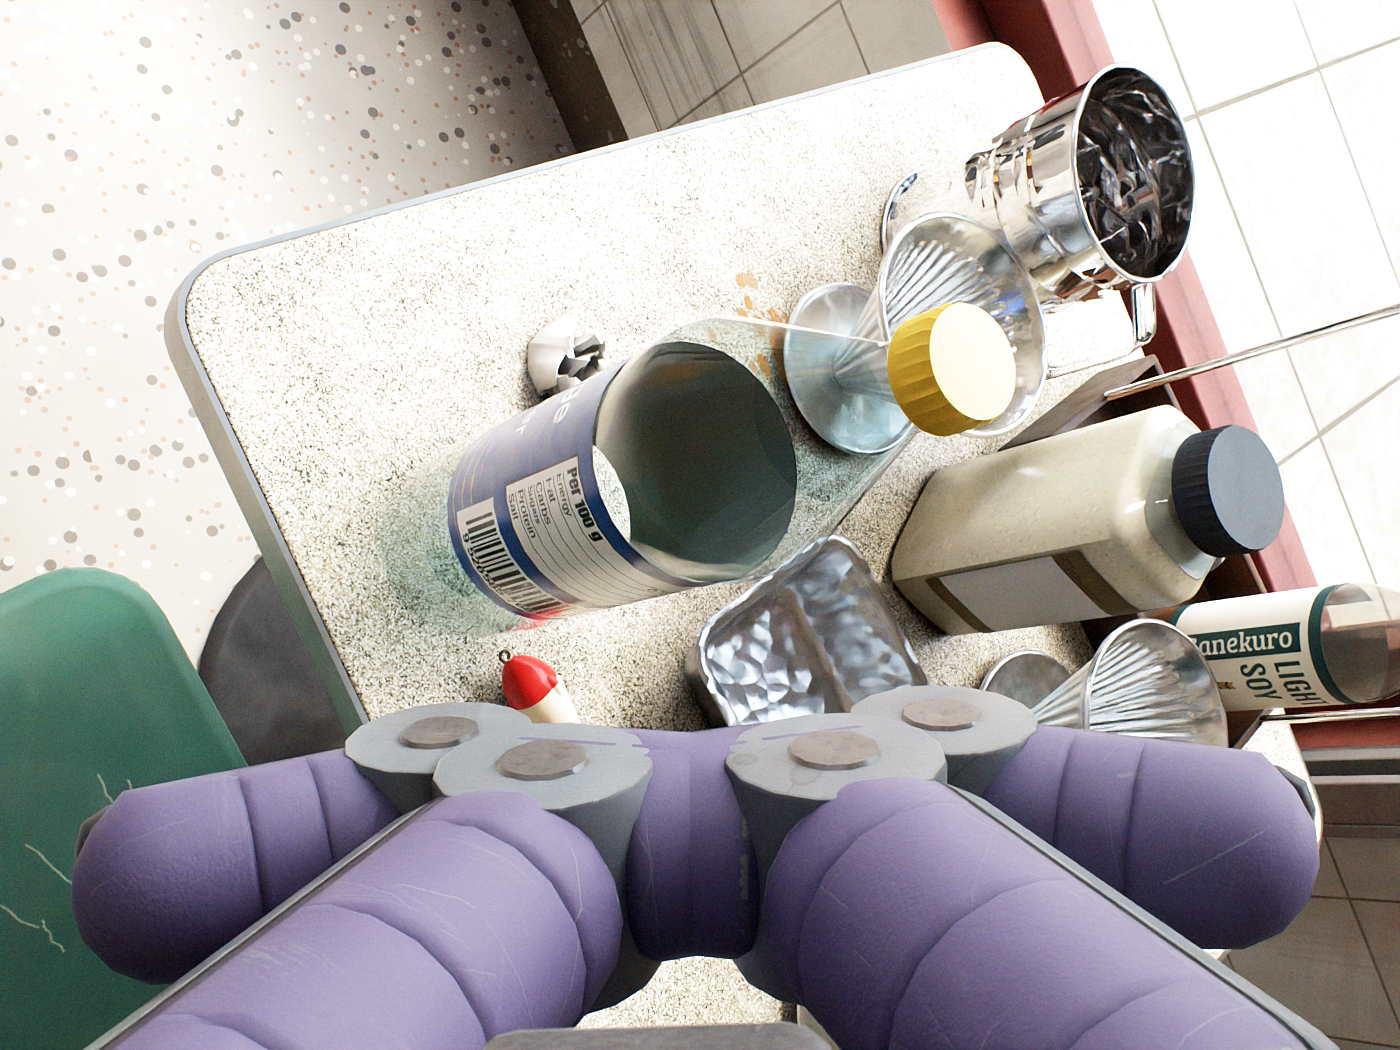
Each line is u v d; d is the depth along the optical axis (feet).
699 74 4.565
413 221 2.058
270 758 4.136
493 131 5.021
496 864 0.358
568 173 2.233
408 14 4.896
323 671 1.930
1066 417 2.668
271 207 4.487
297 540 1.878
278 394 1.896
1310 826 0.405
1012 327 2.379
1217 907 0.396
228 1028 0.282
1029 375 2.344
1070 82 3.782
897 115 2.705
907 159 2.701
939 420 1.164
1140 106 2.454
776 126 2.514
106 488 4.055
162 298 4.237
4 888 2.356
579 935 0.370
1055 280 2.396
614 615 2.148
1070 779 0.418
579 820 0.391
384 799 0.427
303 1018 0.290
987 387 1.170
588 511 1.461
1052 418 2.724
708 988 2.138
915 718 0.447
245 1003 0.291
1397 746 3.604
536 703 1.961
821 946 0.355
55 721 2.443
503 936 0.341
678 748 0.426
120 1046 0.282
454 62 4.973
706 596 2.255
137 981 2.452
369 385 1.975
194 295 1.851
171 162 4.321
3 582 3.857
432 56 4.925
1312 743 3.828
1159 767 0.413
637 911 0.404
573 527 1.497
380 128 4.760
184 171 4.341
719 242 2.392
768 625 2.315
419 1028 0.305
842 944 0.346
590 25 4.877
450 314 2.068
